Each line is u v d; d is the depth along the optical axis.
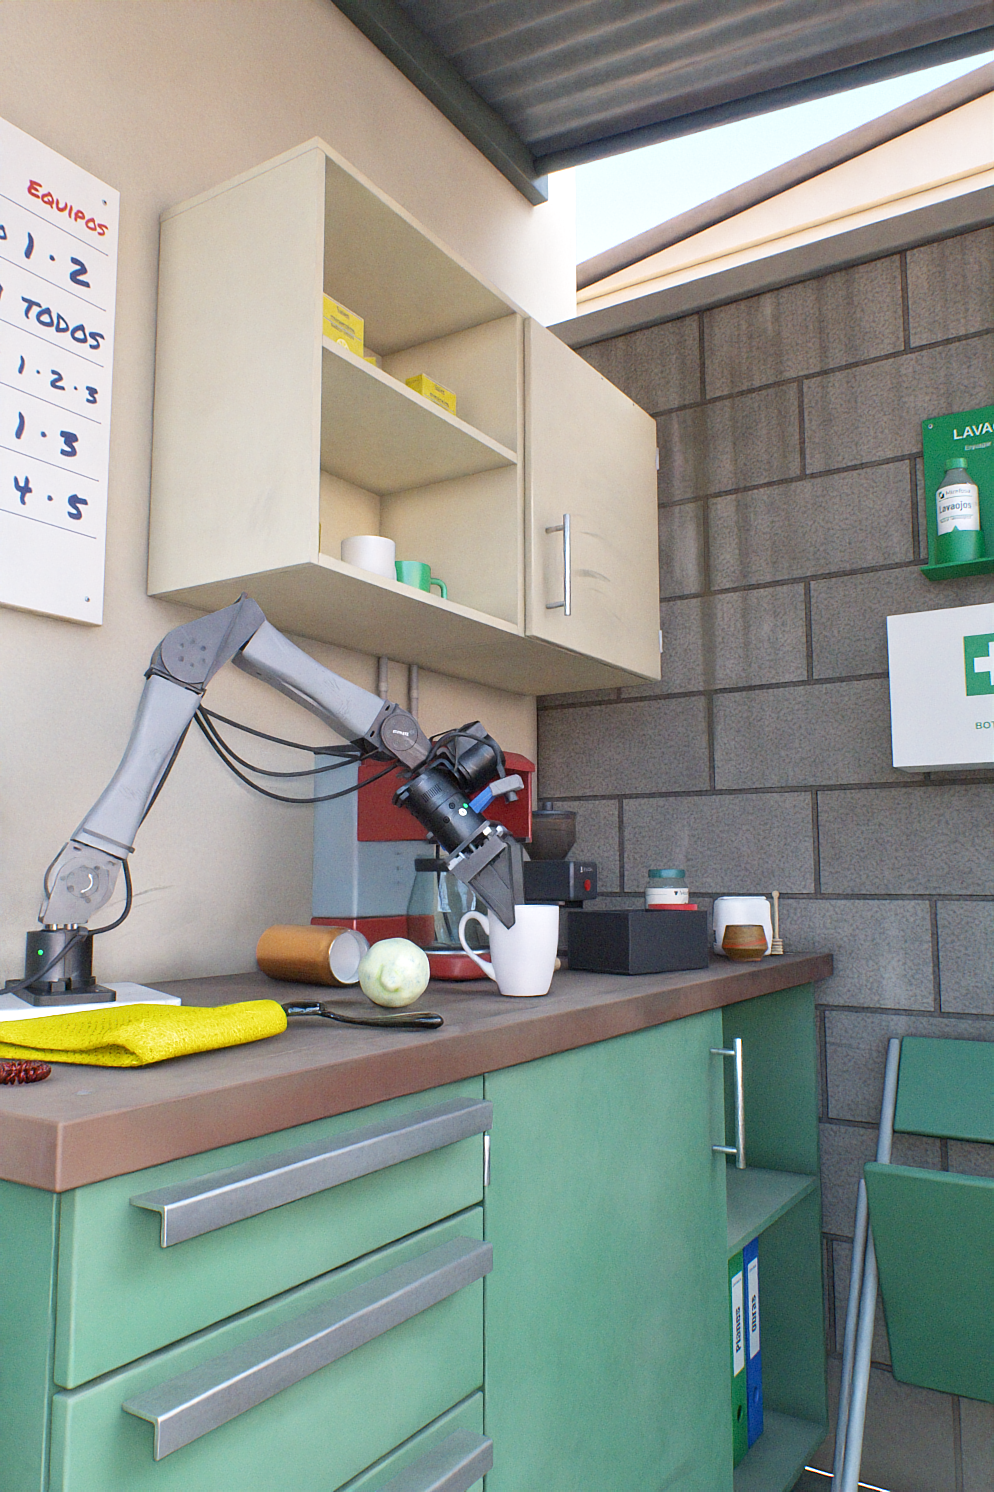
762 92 2.124
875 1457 1.839
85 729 1.380
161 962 1.458
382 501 1.897
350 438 1.645
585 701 2.285
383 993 1.107
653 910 1.693
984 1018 1.812
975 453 1.898
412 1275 0.860
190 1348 0.699
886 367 2.005
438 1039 0.927
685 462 2.210
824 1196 1.925
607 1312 1.175
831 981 1.954
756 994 1.592
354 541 1.557
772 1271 1.907
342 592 1.454
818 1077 1.950
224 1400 0.677
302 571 1.353
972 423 1.905
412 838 1.455
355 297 1.731
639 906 2.173
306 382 1.343
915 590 1.939
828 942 1.963
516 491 1.743
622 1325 1.202
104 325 1.419
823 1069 1.947
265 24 1.749
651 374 2.273
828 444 2.051
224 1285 0.726
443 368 1.850
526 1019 1.052
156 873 1.461
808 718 2.022
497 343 1.792
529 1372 1.037
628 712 2.227
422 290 1.710
